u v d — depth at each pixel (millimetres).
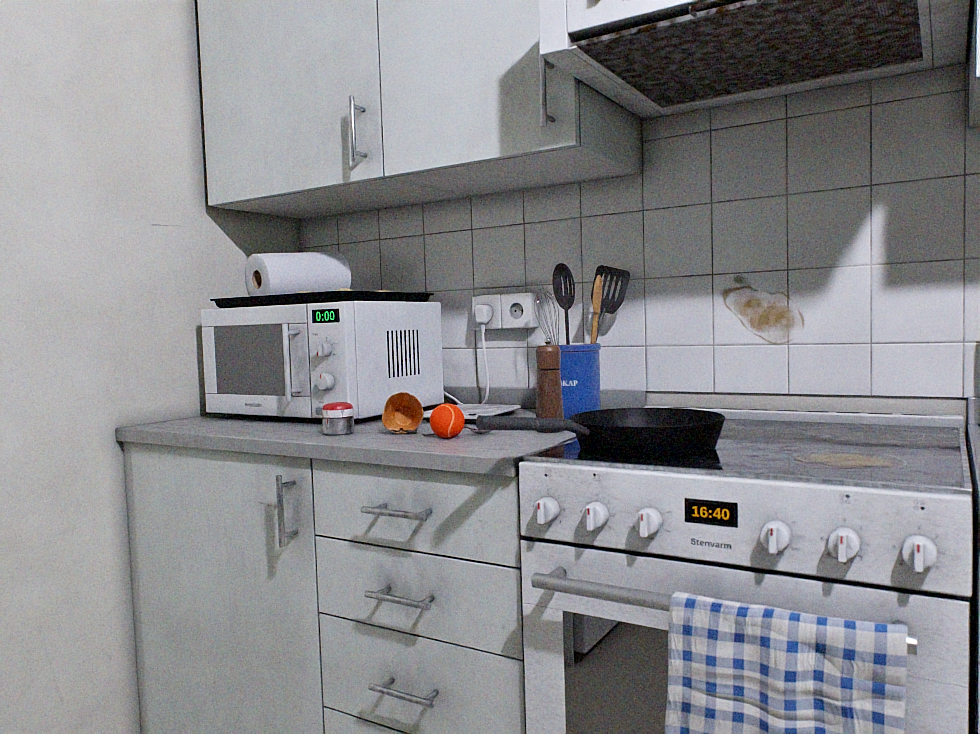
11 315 1526
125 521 1740
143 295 1776
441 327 1961
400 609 1327
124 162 1733
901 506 895
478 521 1227
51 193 1593
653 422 1342
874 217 1422
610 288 1647
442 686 1290
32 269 1560
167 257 1830
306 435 1496
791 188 1495
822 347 1485
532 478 1156
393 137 1574
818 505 944
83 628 1656
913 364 1405
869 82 1411
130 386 1749
